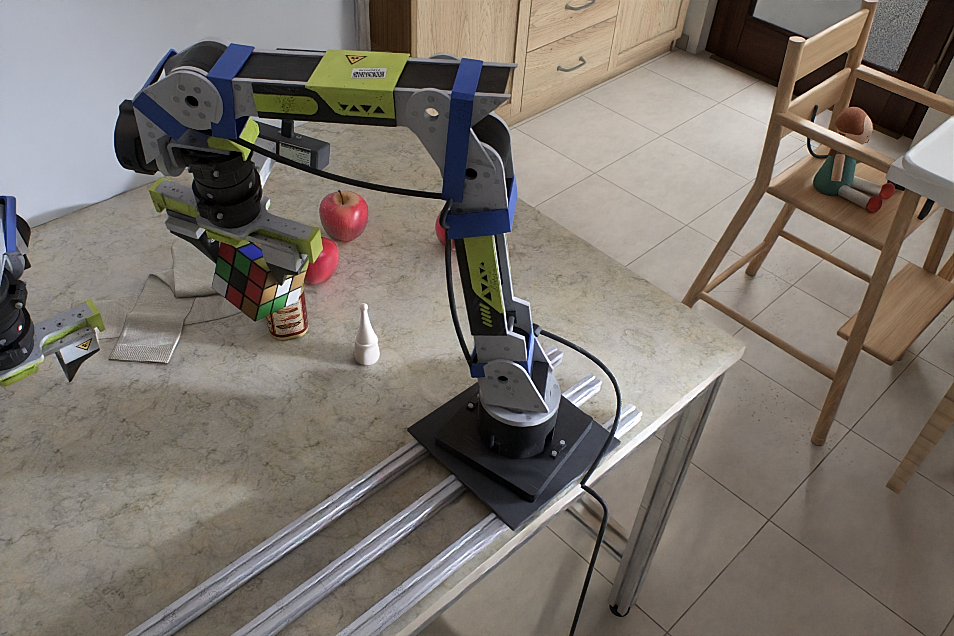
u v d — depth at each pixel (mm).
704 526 1874
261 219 826
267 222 824
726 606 1734
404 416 1041
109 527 907
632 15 3251
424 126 679
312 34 1445
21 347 768
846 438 2083
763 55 3463
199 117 705
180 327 1128
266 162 842
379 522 928
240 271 902
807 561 1822
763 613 1727
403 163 1460
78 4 1146
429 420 1005
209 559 885
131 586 858
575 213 2729
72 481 948
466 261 775
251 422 1023
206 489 949
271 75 691
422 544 911
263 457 985
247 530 913
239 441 1001
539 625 1684
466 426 982
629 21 3258
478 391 1023
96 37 1188
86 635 819
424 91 657
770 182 1910
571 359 1128
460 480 947
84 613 835
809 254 2629
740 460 2016
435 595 867
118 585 859
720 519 1890
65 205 1297
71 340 828
